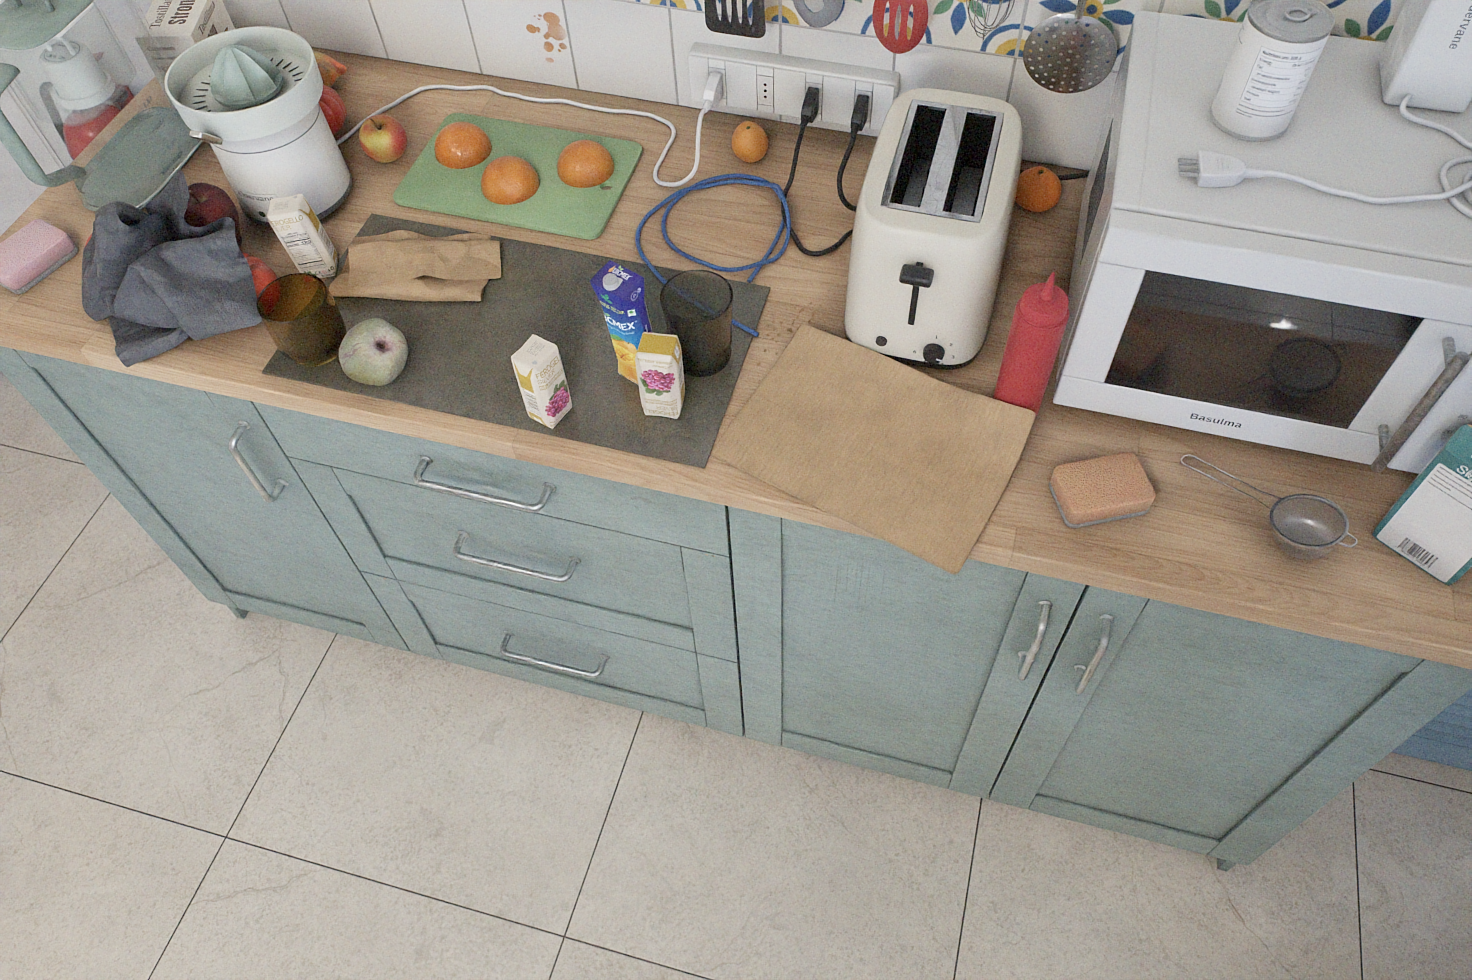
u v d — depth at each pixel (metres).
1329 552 1.064
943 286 1.127
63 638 2.001
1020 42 1.308
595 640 1.608
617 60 1.486
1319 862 1.741
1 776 1.852
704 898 1.721
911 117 1.197
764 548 1.259
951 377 1.229
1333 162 1.025
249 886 1.741
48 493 2.190
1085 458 1.162
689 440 1.179
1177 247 0.977
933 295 1.140
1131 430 1.183
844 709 1.584
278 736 1.886
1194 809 1.540
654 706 1.762
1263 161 1.027
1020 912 1.703
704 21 1.402
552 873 1.747
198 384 1.261
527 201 1.398
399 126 1.431
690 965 1.665
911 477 1.146
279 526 1.594
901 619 1.321
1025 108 1.380
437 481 1.339
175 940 1.695
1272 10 0.985
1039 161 1.437
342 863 1.760
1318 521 1.112
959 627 1.299
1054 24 1.279
